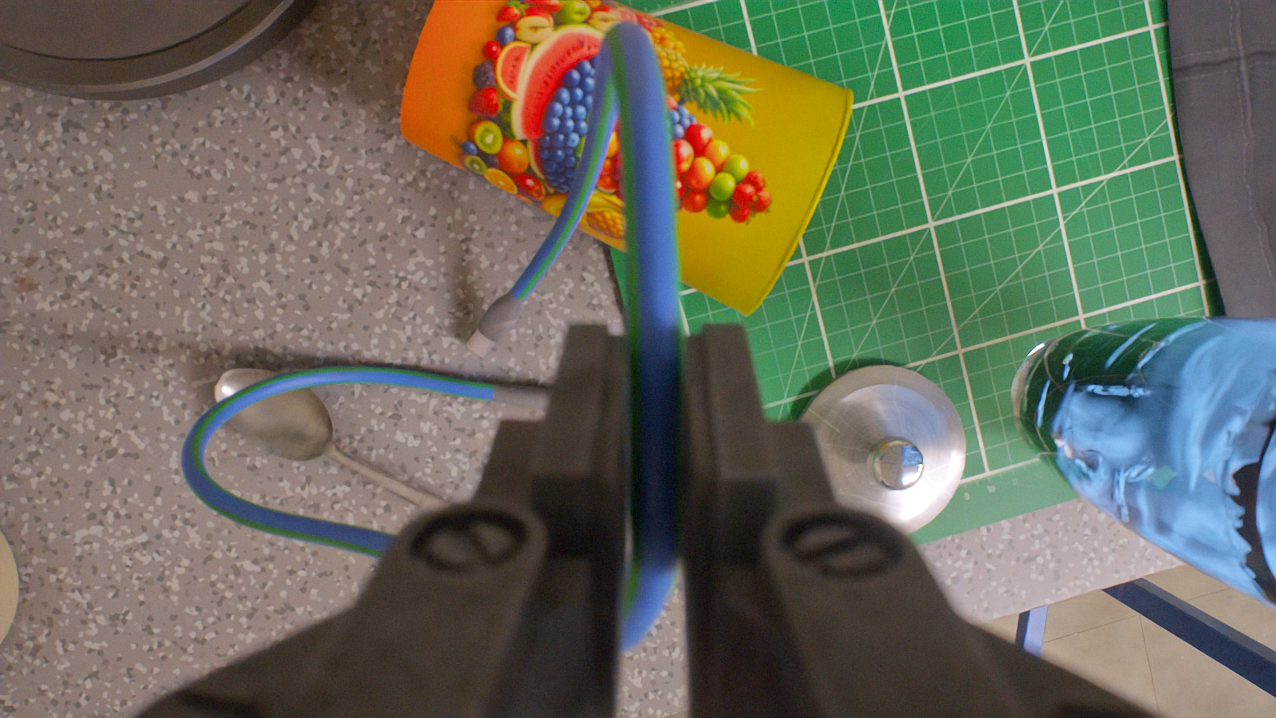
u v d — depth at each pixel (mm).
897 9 364
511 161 301
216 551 365
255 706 67
